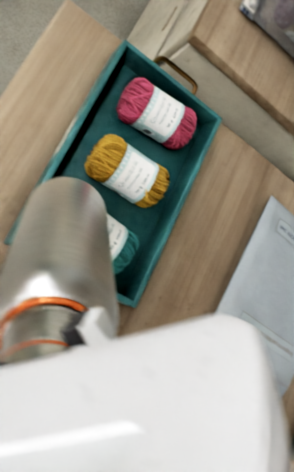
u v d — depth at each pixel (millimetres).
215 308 710
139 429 86
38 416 99
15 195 558
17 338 179
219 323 110
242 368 91
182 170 676
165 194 663
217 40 782
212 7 780
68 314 196
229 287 703
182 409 85
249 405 80
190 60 843
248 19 823
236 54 804
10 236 514
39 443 92
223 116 975
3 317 203
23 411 103
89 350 122
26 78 569
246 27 819
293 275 756
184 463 71
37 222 268
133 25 1661
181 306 678
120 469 78
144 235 643
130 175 562
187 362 99
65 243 237
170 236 672
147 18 1395
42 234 247
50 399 104
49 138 582
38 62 577
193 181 637
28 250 231
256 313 714
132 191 575
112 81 625
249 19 824
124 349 115
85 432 89
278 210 755
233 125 992
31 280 205
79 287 208
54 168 534
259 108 889
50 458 88
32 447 92
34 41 1466
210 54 787
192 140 691
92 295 211
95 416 92
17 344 175
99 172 557
